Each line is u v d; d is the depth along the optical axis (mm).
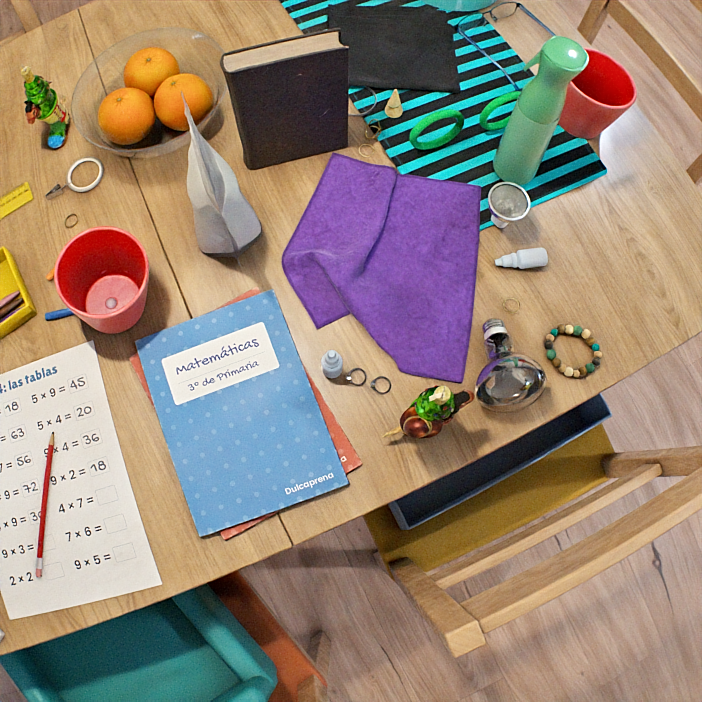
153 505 702
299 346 750
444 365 739
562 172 807
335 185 804
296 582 1383
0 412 731
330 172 809
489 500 965
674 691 1269
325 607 1367
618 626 1330
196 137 584
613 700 1275
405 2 895
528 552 1390
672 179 810
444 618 569
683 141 1692
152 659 824
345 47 630
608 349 743
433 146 809
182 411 719
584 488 968
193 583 678
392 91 844
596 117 755
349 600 1370
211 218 661
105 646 828
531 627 1341
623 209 796
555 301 761
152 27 895
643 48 1029
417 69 850
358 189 802
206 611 802
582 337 748
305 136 772
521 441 985
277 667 899
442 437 719
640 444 1451
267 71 636
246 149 767
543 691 1294
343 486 706
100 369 746
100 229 688
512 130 707
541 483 970
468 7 880
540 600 536
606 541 581
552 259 776
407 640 1342
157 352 738
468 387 734
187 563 684
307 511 699
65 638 830
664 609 1334
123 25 899
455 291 763
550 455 982
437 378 735
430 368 737
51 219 803
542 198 796
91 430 725
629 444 1452
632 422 1467
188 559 685
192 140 629
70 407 732
